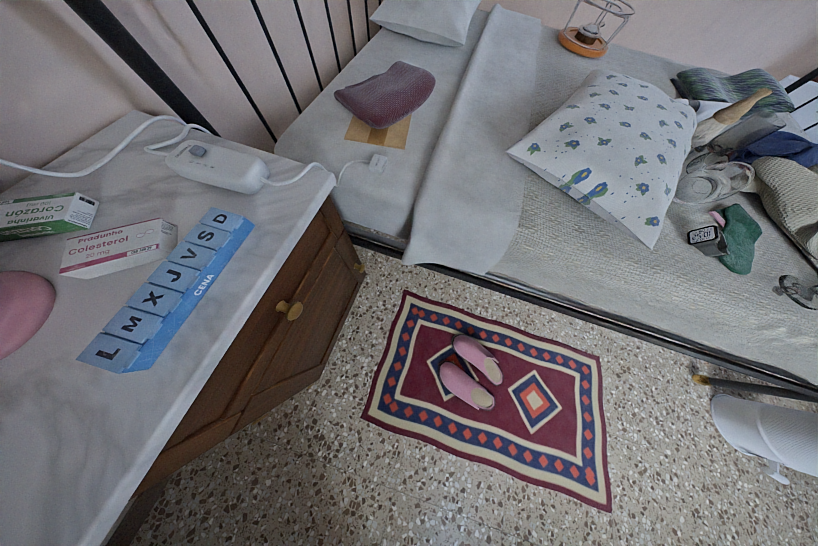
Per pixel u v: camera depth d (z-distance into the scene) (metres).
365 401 0.722
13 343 0.173
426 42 0.733
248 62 0.450
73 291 0.200
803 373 0.517
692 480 0.717
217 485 0.605
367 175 0.451
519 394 0.771
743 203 0.519
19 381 0.169
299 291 0.332
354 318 0.833
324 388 0.727
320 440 0.668
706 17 1.279
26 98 0.238
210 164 0.243
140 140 0.283
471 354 0.756
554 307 0.588
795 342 0.413
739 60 1.382
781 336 0.411
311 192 0.274
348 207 0.528
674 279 0.406
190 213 0.245
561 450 0.713
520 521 0.634
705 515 0.681
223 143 0.295
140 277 0.211
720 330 0.468
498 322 0.878
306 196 0.271
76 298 0.197
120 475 0.153
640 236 0.360
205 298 0.208
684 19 1.309
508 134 0.524
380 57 0.661
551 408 0.762
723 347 0.519
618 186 0.359
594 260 0.414
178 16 0.330
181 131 0.297
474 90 0.591
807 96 1.116
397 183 0.450
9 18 0.217
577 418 0.757
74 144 0.278
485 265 0.482
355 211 0.535
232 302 0.209
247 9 0.416
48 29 0.238
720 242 0.435
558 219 0.451
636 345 0.896
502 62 0.680
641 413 0.788
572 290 0.507
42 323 0.186
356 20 0.746
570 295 0.537
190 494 0.593
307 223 0.269
